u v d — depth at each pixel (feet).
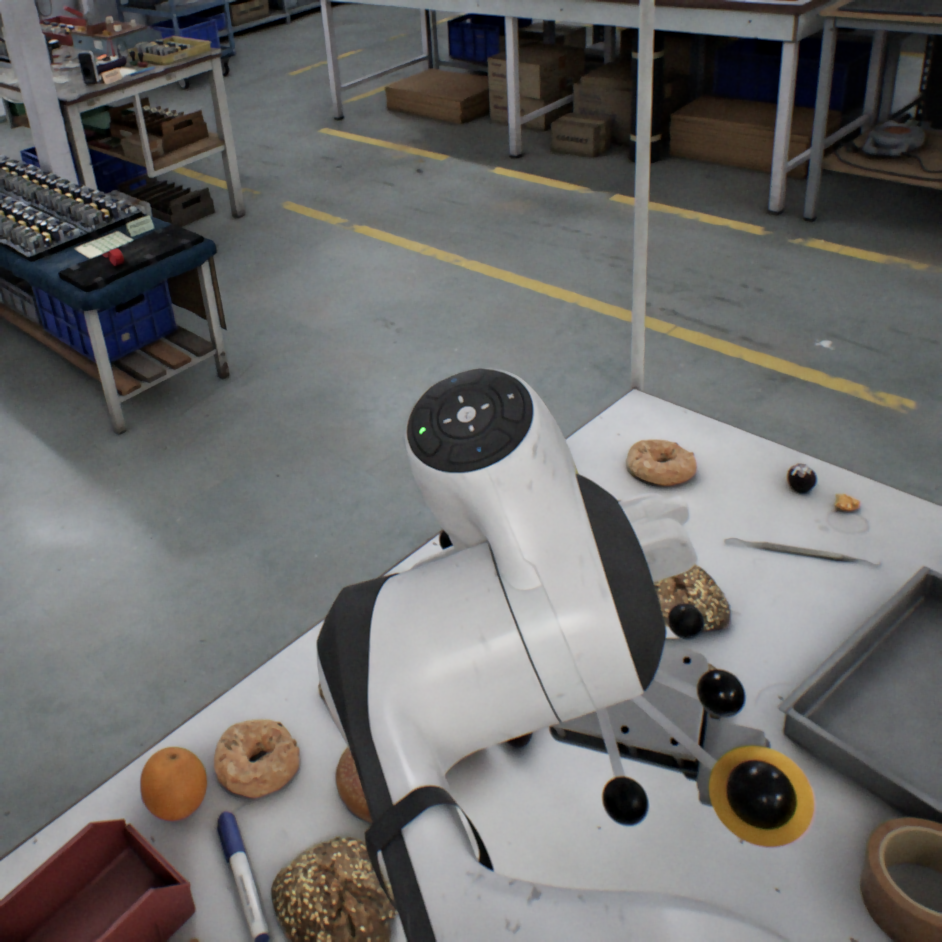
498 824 3.292
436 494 1.755
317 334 11.490
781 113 12.066
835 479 4.533
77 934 3.140
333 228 14.131
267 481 9.181
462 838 1.393
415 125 17.682
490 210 13.945
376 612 1.713
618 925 1.095
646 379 9.804
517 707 1.614
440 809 1.410
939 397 8.939
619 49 17.305
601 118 15.321
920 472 8.118
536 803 3.339
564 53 16.401
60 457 9.982
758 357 9.877
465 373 1.822
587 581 1.604
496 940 1.168
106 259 9.921
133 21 14.676
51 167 12.818
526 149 15.875
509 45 14.835
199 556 8.399
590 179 14.442
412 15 25.507
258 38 25.563
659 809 3.262
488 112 17.735
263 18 26.321
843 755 3.254
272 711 3.817
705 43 15.403
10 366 11.809
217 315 10.592
